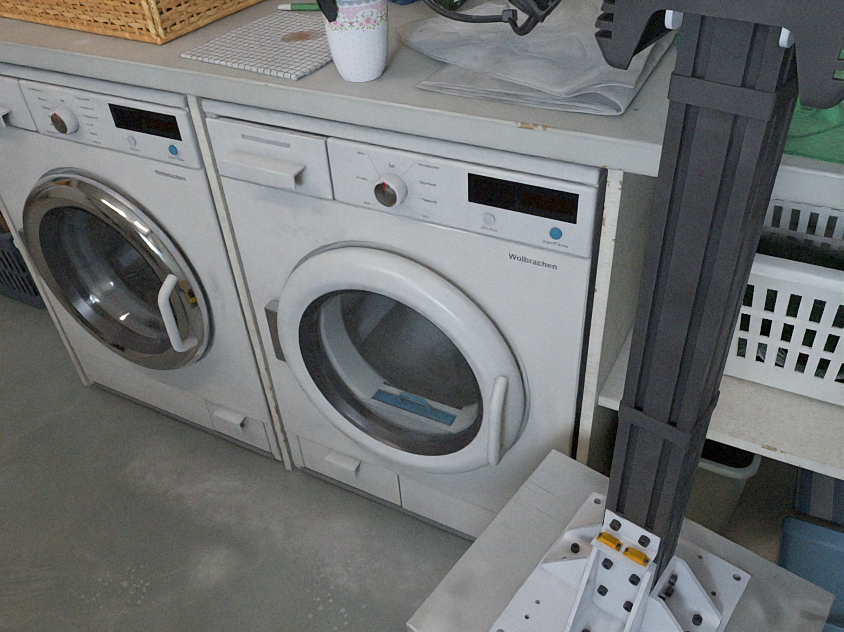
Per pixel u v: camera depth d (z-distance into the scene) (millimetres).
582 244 905
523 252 961
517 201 913
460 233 993
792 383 1038
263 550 1462
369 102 914
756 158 446
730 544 879
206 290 1376
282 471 1616
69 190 1307
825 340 961
